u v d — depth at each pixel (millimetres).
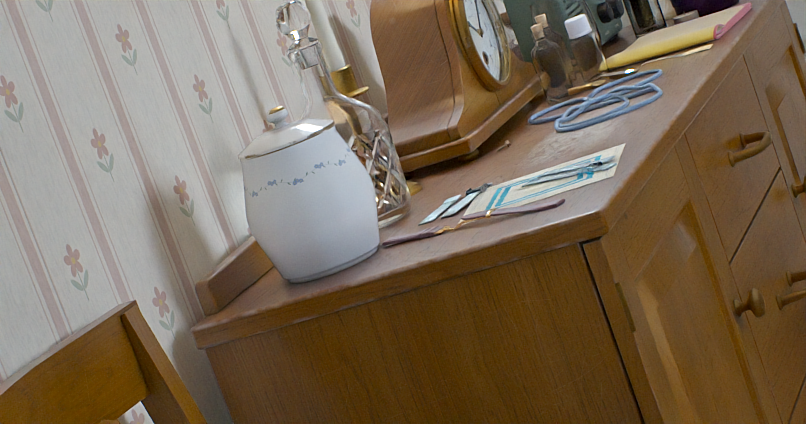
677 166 2337
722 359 2293
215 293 2168
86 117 2108
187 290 2204
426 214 2292
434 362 2073
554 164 2310
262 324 2107
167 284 2168
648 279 2130
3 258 1898
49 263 1968
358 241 2145
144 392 1968
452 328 2058
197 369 2176
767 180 2756
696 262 2303
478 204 2231
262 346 2125
